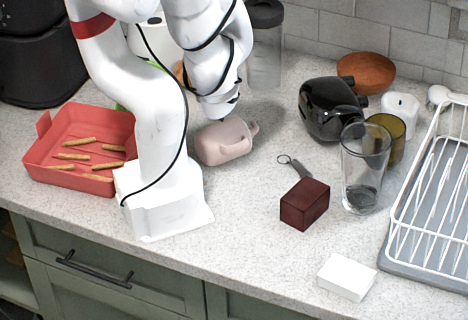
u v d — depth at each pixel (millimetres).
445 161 1535
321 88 1564
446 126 1614
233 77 1379
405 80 1731
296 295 1315
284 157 1563
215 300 1452
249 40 1361
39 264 1649
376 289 1317
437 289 1310
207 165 1554
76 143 1597
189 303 1494
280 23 1609
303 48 1810
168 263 1399
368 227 1420
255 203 1474
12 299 1852
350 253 1377
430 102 1635
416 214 1435
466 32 1617
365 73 1728
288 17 1776
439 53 1664
